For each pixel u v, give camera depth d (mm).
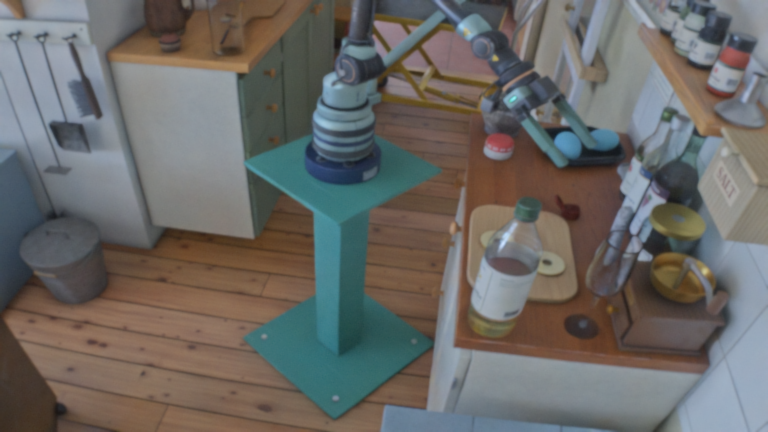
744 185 668
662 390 930
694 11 915
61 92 1710
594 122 1861
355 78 1133
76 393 1635
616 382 927
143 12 1810
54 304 1909
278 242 2263
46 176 1976
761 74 743
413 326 1963
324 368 1781
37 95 1729
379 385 1745
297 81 2326
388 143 1467
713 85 833
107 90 1694
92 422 1563
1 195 1774
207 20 1896
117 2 1647
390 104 3272
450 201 2559
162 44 1634
